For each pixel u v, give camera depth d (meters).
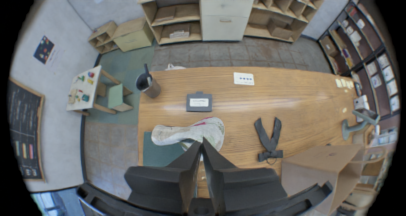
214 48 1.655
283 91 0.465
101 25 1.317
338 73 1.388
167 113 0.448
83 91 0.967
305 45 1.732
